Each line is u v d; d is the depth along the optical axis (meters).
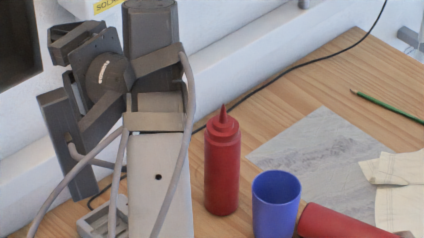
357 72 1.698
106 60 1.023
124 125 0.880
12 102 1.259
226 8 1.491
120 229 1.388
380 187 1.477
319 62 1.719
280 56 1.680
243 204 1.446
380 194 1.461
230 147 1.328
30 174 1.292
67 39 1.031
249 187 1.474
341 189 1.473
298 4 1.587
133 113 0.886
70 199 1.449
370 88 1.664
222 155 1.336
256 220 1.361
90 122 0.952
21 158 1.303
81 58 1.017
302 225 1.363
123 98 0.996
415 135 1.571
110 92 1.001
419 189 1.464
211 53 1.490
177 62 0.979
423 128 1.585
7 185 1.270
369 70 1.703
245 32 1.534
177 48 0.941
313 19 1.609
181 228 0.838
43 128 1.330
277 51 1.665
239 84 1.632
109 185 1.467
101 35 1.033
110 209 0.824
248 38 1.522
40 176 1.310
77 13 1.192
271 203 1.408
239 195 1.461
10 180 1.271
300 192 1.331
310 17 1.598
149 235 0.833
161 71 0.956
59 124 0.917
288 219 1.344
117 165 0.851
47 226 1.406
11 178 1.273
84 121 0.955
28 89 1.268
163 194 0.857
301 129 1.578
